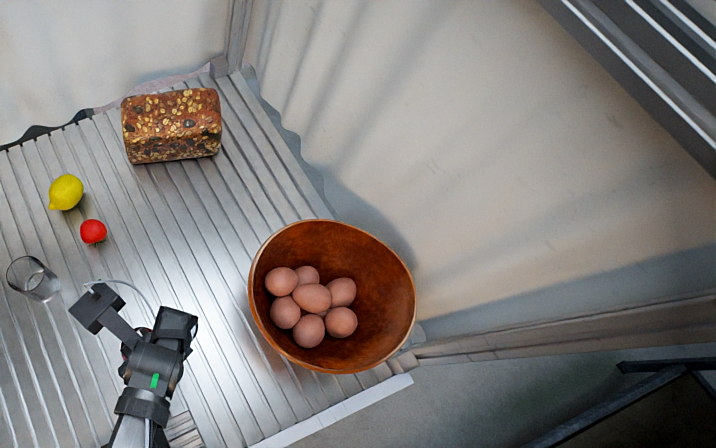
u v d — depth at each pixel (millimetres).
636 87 307
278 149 920
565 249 451
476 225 561
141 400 367
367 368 600
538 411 1580
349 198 802
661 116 301
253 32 913
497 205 516
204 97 818
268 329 682
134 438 362
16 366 790
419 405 1600
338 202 844
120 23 801
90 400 766
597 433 1351
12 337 807
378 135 651
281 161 920
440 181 591
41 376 782
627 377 1608
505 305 579
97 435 747
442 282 654
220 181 899
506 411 1584
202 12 845
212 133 830
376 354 633
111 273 842
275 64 857
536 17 393
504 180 492
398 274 664
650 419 1359
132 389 380
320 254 749
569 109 398
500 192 504
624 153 377
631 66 305
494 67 449
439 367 1642
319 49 714
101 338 801
